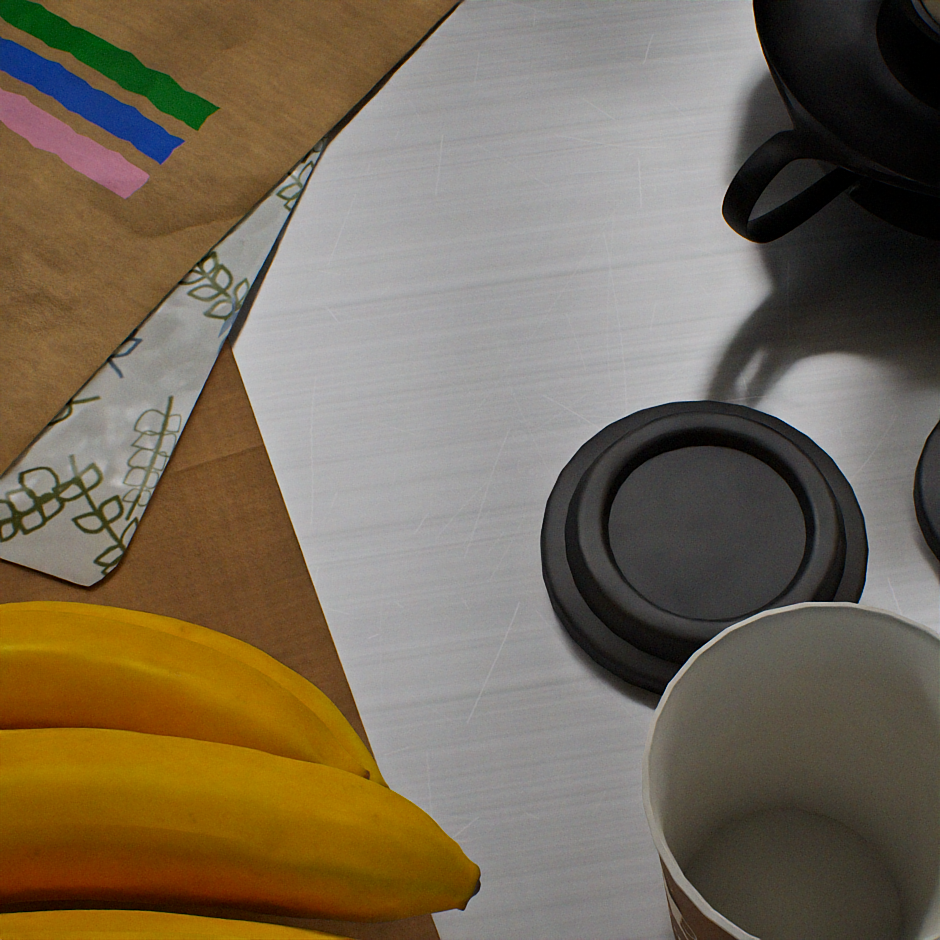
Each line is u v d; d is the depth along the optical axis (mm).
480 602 574
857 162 584
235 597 570
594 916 536
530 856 543
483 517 585
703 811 525
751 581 564
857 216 630
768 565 566
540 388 603
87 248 615
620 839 545
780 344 610
